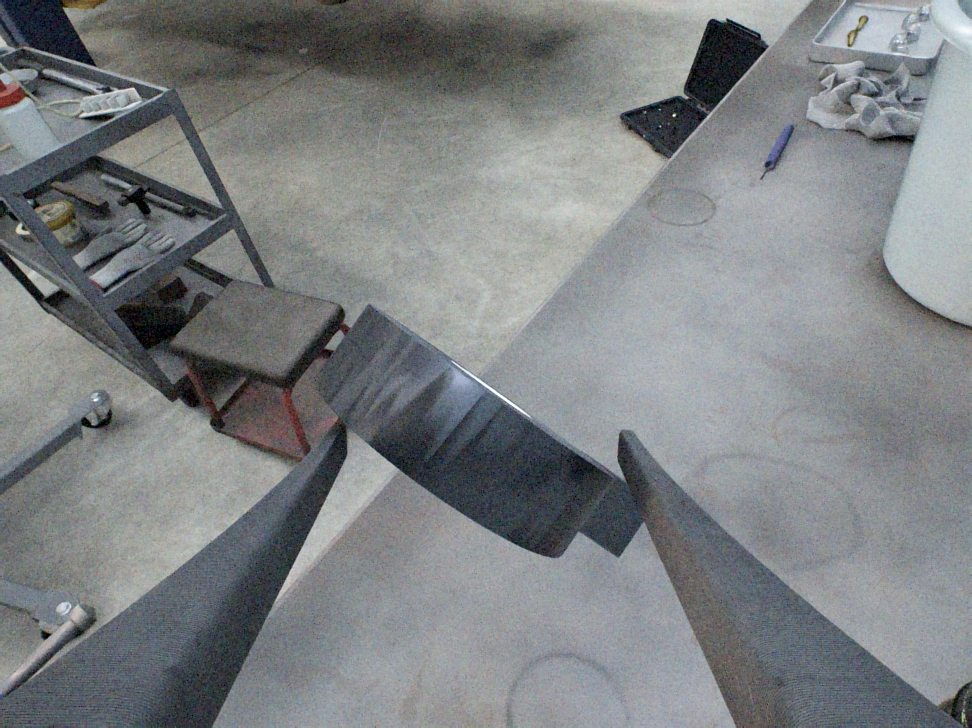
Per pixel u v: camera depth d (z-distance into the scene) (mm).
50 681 71
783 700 73
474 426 132
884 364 593
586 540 507
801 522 497
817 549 480
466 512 133
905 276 634
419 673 452
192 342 1447
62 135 1376
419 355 137
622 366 629
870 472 519
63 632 439
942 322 620
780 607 88
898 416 552
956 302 594
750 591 92
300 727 437
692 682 428
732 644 86
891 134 830
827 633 83
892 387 574
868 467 522
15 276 1890
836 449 537
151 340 1820
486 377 639
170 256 1522
